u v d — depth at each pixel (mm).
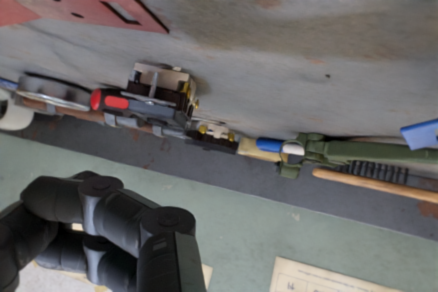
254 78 255
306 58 194
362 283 671
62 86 463
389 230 637
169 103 262
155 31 199
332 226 703
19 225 143
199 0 155
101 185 149
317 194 687
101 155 882
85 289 893
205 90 332
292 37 171
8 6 207
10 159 1041
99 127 895
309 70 212
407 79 191
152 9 176
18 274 142
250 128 515
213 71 262
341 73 205
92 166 931
